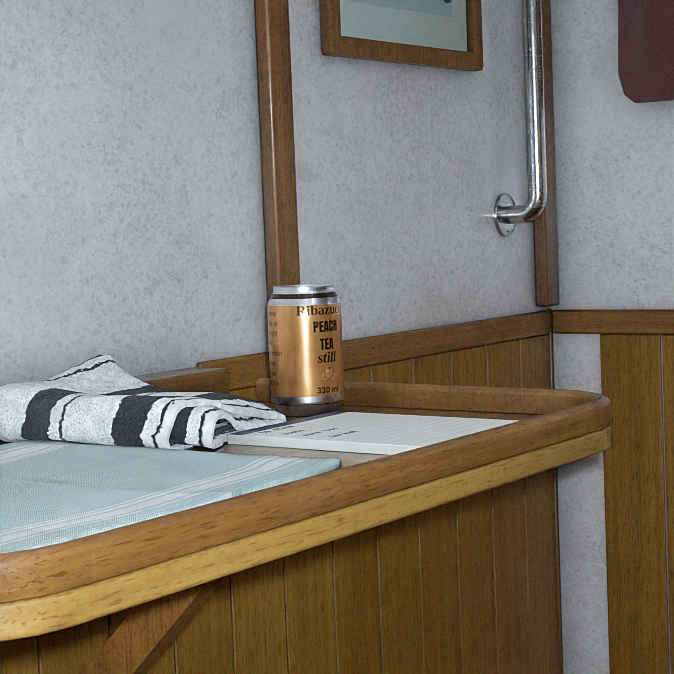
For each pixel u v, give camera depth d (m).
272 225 1.675
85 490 1.020
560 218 2.201
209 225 1.610
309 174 1.752
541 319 2.191
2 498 1.002
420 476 1.025
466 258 2.036
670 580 2.146
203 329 1.604
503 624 2.116
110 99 1.489
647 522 2.159
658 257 2.122
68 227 1.445
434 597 1.970
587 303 2.188
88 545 0.774
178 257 1.571
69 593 0.764
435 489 1.041
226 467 1.094
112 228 1.493
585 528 2.218
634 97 2.092
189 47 1.583
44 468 1.119
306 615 1.747
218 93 1.621
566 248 2.200
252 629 1.668
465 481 1.073
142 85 1.526
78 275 1.456
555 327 2.211
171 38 1.560
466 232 2.035
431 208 1.964
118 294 1.500
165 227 1.555
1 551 0.829
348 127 1.814
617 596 2.194
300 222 1.739
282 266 1.679
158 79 1.545
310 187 1.754
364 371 1.838
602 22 2.140
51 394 1.246
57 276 1.434
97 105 1.475
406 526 1.915
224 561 0.860
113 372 1.382
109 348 1.491
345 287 1.811
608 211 2.158
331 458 1.103
